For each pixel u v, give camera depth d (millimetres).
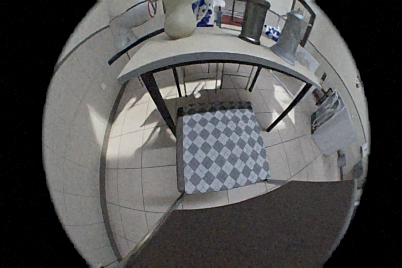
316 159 812
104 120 807
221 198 725
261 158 380
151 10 167
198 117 448
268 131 946
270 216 93
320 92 1246
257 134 422
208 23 351
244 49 214
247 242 62
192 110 462
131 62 200
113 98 970
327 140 662
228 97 1115
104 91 745
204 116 450
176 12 151
